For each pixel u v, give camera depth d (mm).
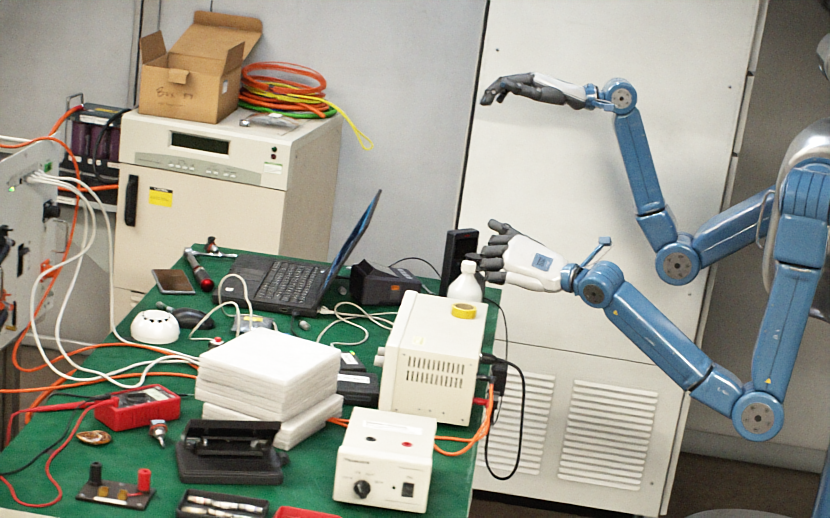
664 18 3543
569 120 3651
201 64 4177
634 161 3456
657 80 3598
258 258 3465
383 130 4467
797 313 2979
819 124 3085
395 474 2317
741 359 4628
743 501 4441
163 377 2750
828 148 3003
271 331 2702
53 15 4420
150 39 4022
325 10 4352
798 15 4241
